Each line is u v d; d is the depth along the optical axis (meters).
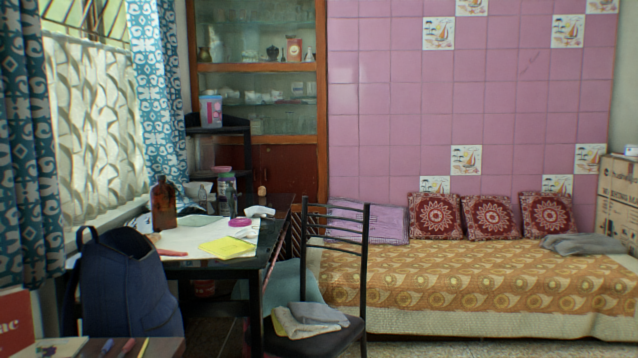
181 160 2.491
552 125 3.151
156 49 2.112
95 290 1.092
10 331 0.704
